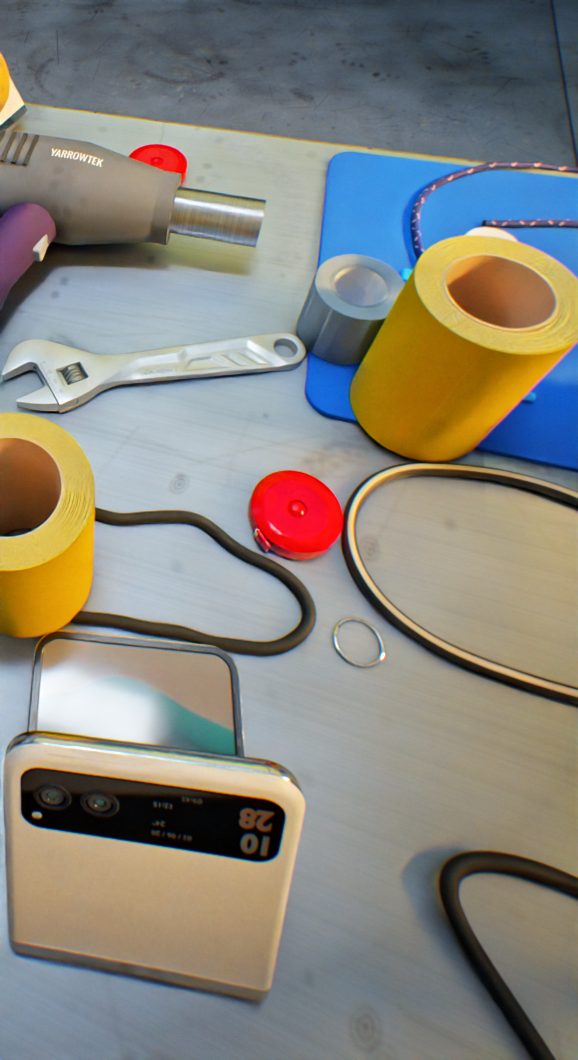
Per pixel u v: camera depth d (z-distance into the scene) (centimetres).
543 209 54.4
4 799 27.6
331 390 46.9
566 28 212.9
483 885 32.1
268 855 26.0
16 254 51.2
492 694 36.2
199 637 38.4
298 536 40.3
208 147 63.1
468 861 31.7
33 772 26.2
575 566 39.5
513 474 42.0
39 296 54.7
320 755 35.3
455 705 36.1
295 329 50.6
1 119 64.3
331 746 35.5
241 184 59.9
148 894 28.0
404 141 191.1
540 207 54.6
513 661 37.0
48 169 52.0
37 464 35.6
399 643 37.9
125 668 37.5
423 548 40.7
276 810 25.0
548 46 208.8
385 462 44.0
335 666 37.5
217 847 26.2
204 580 40.8
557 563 39.6
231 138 63.5
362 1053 29.5
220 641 38.2
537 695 36.0
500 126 190.8
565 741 34.9
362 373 44.2
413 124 194.7
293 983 30.7
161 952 29.2
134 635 39.4
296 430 45.9
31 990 31.3
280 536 40.5
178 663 37.4
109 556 42.2
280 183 59.5
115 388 49.1
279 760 35.3
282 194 58.7
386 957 31.0
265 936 27.8
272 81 212.1
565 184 55.7
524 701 35.9
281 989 30.6
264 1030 30.0
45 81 222.8
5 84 54.8
